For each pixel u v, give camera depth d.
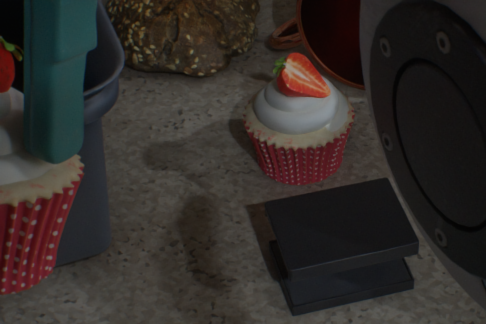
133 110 0.812
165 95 0.824
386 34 0.168
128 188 0.755
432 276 0.701
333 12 0.852
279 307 0.683
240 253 0.714
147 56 0.829
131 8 0.843
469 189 0.161
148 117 0.807
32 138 0.374
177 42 0.829
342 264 0.659
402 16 0.162
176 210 0.741
